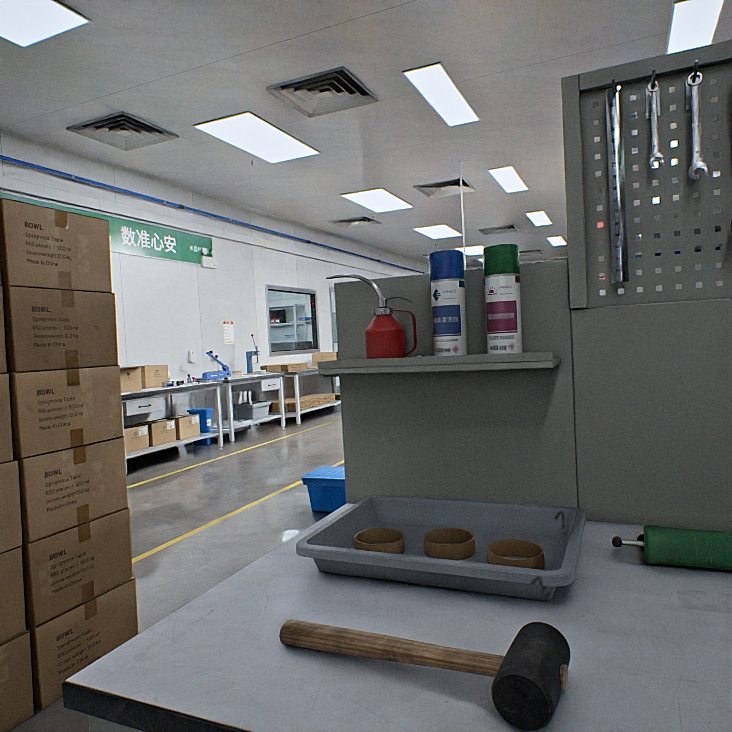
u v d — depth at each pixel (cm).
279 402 808.5
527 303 108.0
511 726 51.4
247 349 805.8
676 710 52.4
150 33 359.7
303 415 909.5
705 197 95.9
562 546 91.4
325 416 882.0
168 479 501.7
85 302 200.7
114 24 347.8
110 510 208.5
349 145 582.9
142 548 327.1
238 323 789.0
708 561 80.3
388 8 346.4
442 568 76.8
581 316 104.3
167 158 592.7
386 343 109.6
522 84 461.9
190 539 338.3
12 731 171.6
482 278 111.2
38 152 525.5
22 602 177.2
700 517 98.4
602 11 362.2
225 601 80.1
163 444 576.3
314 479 375.0
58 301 191.2
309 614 74.9
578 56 419.8
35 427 182.3
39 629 181.0
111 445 209.4
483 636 67.1
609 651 62.5
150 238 646.0
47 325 187.4
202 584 272.2
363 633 63.5
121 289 607.2
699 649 62.0
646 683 56.6
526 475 109.9
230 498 426.6
